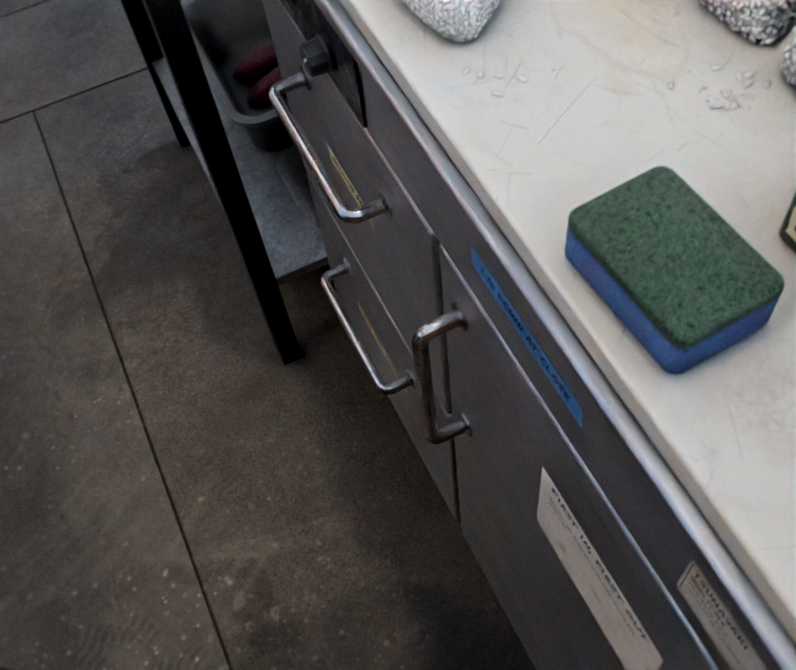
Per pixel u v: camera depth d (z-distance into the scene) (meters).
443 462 1.055
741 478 0.406
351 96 0.698
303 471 1.435
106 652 1.307
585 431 0.520
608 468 0.509
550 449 0.604
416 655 1.269
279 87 0.838
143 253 1.703
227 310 1.616
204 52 1.497
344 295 1.253
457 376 0.783
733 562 0.406
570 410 0.527
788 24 0.547
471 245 0.577
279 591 1.334
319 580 1.338
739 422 0.421
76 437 1.502
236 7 1.610
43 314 1.645
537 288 0.495
